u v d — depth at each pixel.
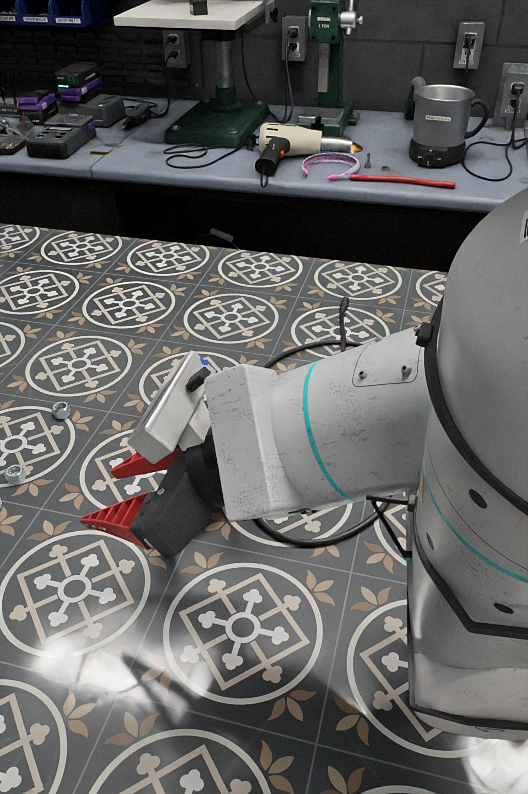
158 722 0.527
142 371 0.891
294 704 0.537
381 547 0.659
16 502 0.710
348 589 0.621
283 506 0.410
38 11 2.063
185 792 0.487
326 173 1.681
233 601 0.612
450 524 0.257
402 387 0.377
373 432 0.386
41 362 0.910
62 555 0.655
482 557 0.250
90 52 2.183
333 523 0.683
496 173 1.669
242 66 2.113
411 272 1.098
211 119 1.937
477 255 0.191
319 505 0.439
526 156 1.762
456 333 0.192
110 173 1.732
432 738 0.515
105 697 0.543
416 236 2.264
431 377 0.221
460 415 0.207
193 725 0.525
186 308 1.016
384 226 2.270
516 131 1.924
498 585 0.258
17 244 1.194
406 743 0.512
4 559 0.652
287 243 2.396
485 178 1.632
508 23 1.872
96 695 0.545
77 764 0.503
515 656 0.310
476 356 0.184
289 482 0.423
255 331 0.964
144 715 0.531
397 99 2.062
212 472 0.471
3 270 1.117
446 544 0.271
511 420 0.183
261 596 0.616
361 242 2.325
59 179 1.863
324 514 0.693
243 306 1.019
